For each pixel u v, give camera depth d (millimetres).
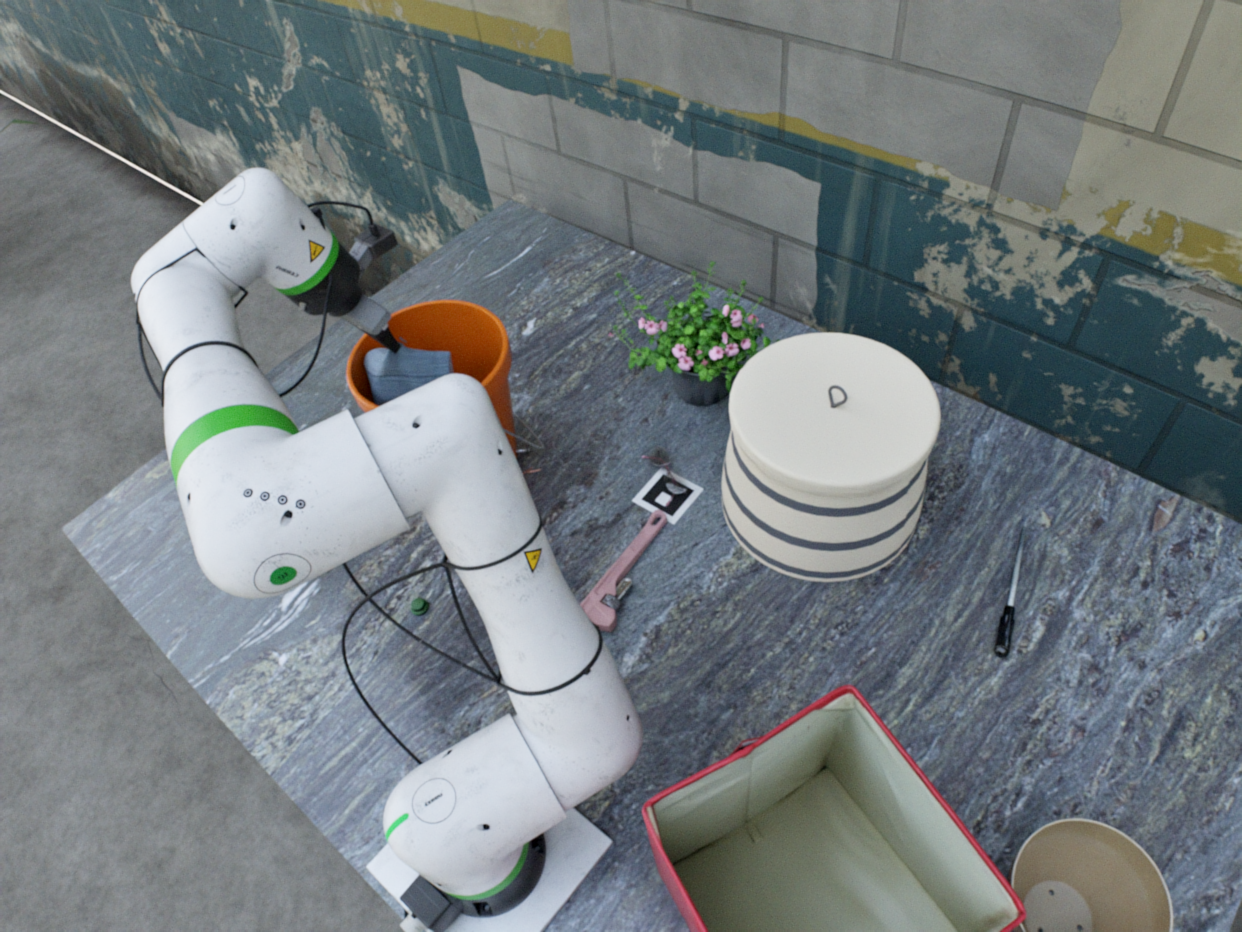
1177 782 1021
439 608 1302
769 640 1214
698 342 1466
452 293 1807
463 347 1415
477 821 843
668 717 1154
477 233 1945
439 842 832
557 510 1403
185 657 1284
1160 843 977
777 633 1220
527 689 845
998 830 1012
